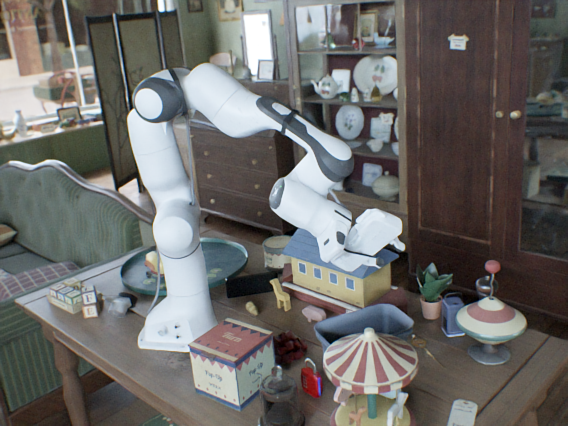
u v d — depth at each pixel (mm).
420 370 1416
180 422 1489
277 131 3933
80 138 6537
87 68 20469
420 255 3289
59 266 2645
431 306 1610
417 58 2928
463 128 2866
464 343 1508
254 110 1317
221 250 2201
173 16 5854
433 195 3095
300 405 1329
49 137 6287
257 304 1792
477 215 2949
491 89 2717
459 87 2819
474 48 2713
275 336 1503
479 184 2893
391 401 1222
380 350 1104
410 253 3334
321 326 1383
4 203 3440
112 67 5223
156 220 1459
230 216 4503
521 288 2917
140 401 2315
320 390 1341
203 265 1579
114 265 2160
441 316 1642
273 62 4298
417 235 3237
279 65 7396
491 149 2801
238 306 1790
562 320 2805
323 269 1716
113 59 5237
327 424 1263
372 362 1089
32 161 6201
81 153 6576
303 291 1771
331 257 1304
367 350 1101
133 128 1431
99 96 5026
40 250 3181
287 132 1310
